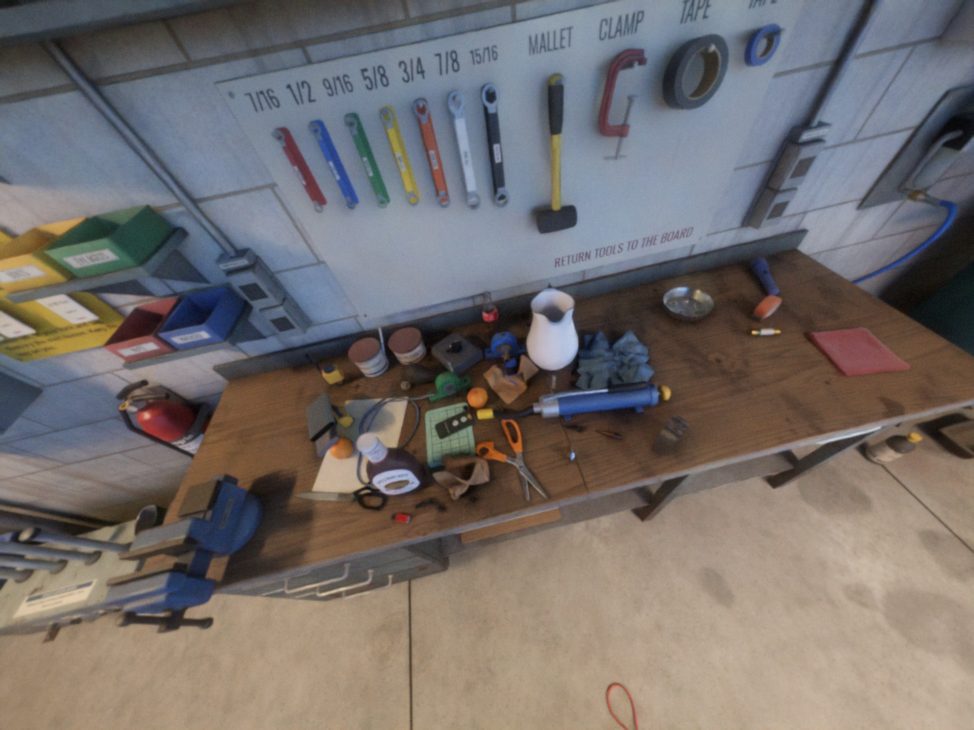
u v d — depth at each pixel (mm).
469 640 1275
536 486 750
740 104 790
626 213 950
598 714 1107
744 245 1130
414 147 721
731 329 987
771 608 1223
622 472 754
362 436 631
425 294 1024
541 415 870
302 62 600
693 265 1150
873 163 1007
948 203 937
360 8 565
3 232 701
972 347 1251
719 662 1150
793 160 886
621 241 1020
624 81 708
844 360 861
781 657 1139
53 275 627
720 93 763
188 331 776
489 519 730
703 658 1161
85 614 1393
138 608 586
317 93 625
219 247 812
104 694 1321
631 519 1473
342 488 818
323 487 826
